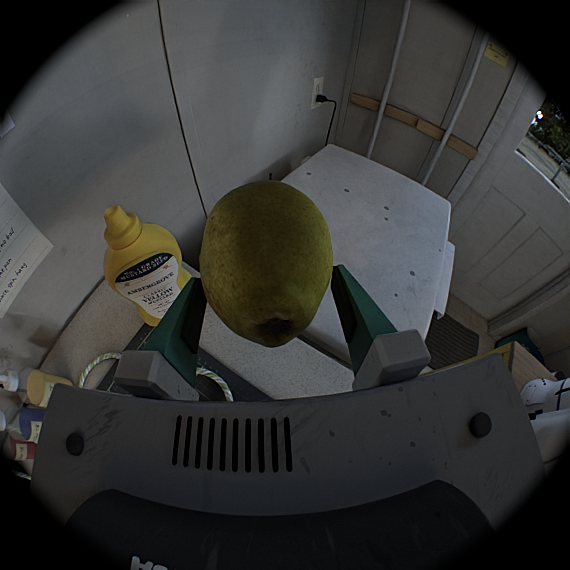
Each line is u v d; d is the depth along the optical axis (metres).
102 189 0.274
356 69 0.639
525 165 0.515
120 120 0.229
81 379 0.249
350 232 0.475
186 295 0.087
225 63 0.301
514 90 0.301
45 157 0.158
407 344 0.056
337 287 0.094
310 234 0.072
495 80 0.332
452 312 1.313
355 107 0.796
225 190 0.565
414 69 0.510
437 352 1.173
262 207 0.071
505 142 0.524
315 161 0.612
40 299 0.240
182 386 0.069
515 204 0.672
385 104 0.678
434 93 0.543
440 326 1.256
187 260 0.584
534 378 0.299
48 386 0.188
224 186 0.552
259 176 0.661
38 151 0.144
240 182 0.599
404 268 0.436
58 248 0.245
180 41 0.201
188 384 0.074
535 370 0.308
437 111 0.595
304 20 0.329
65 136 0.168
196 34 0.209
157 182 0.369
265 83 0.421
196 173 0.438
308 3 0.282
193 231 0.545
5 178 0.116
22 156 0.125
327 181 0.563
